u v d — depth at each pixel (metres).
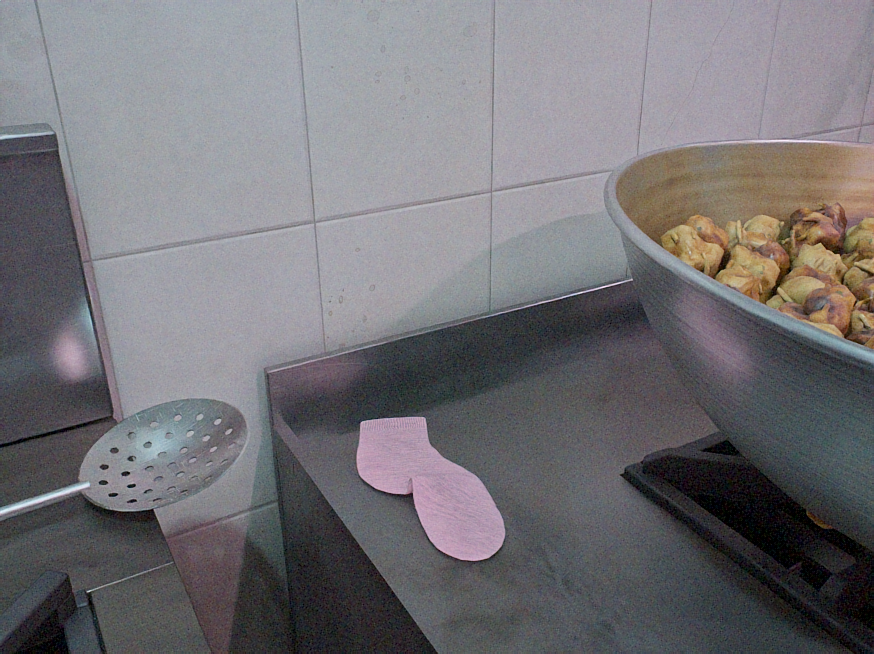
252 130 0.727
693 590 0.606
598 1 0.857
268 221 0.765
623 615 0.585
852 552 1.144
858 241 0.693
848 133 1.138
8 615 0.457
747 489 0.701
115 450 0.662
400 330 0.884
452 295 0.902
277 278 0.790
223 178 0.729
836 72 1.080
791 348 0.414
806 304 0.555
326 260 0.809
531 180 0.898
